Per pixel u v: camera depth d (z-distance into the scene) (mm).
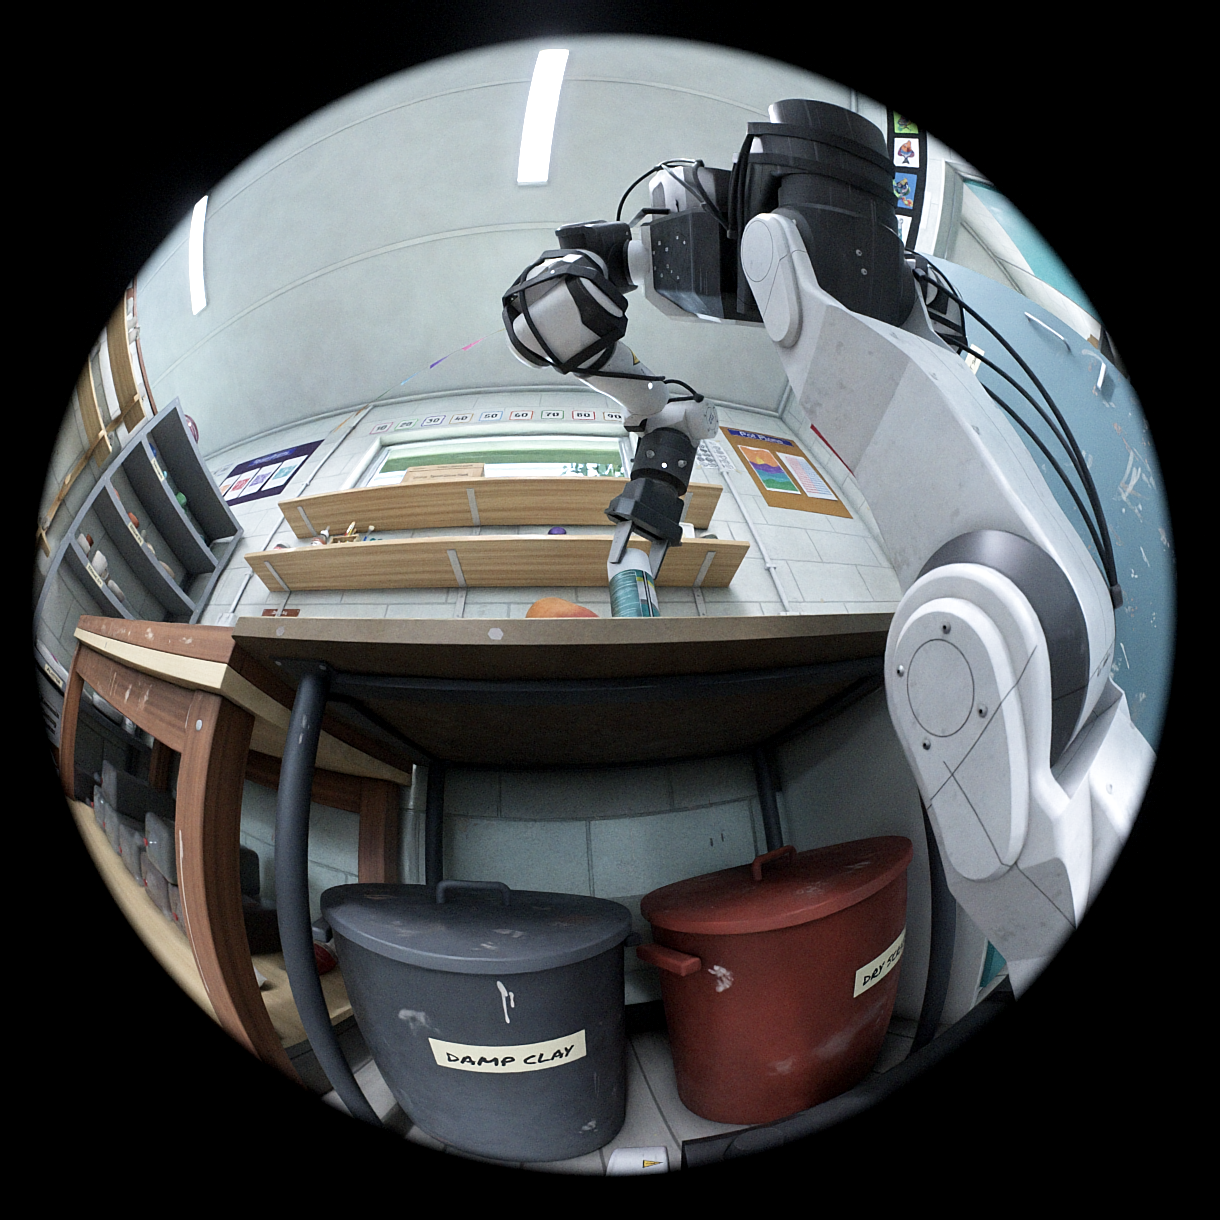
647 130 569
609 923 294
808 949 195
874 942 177
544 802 726
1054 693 52
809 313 170
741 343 1767
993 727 74
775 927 219
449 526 1198
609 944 247
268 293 875
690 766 803
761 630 295
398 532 1171
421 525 1176
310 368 1486
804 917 213
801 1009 149
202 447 1518
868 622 314
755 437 1887
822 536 1391
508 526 1225
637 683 328
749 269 205
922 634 123
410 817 656
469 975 168
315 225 646
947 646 106
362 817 560
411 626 266
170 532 677
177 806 130
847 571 1278
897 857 243
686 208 241
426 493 1066
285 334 1197
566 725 450
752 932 230
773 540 1325
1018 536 80
